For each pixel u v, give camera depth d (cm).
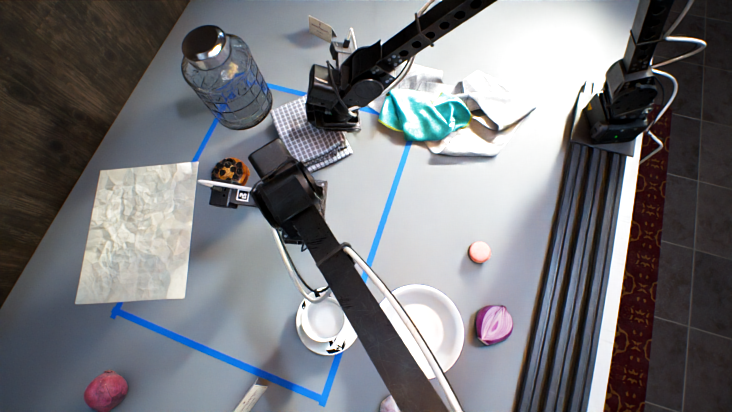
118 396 73.5
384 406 70.1
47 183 88.7
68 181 93.7
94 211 92.3
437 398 28.7
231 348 79.2
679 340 145.6
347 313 34.7
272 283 83.0
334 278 37.1
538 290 78.0
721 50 186.8
